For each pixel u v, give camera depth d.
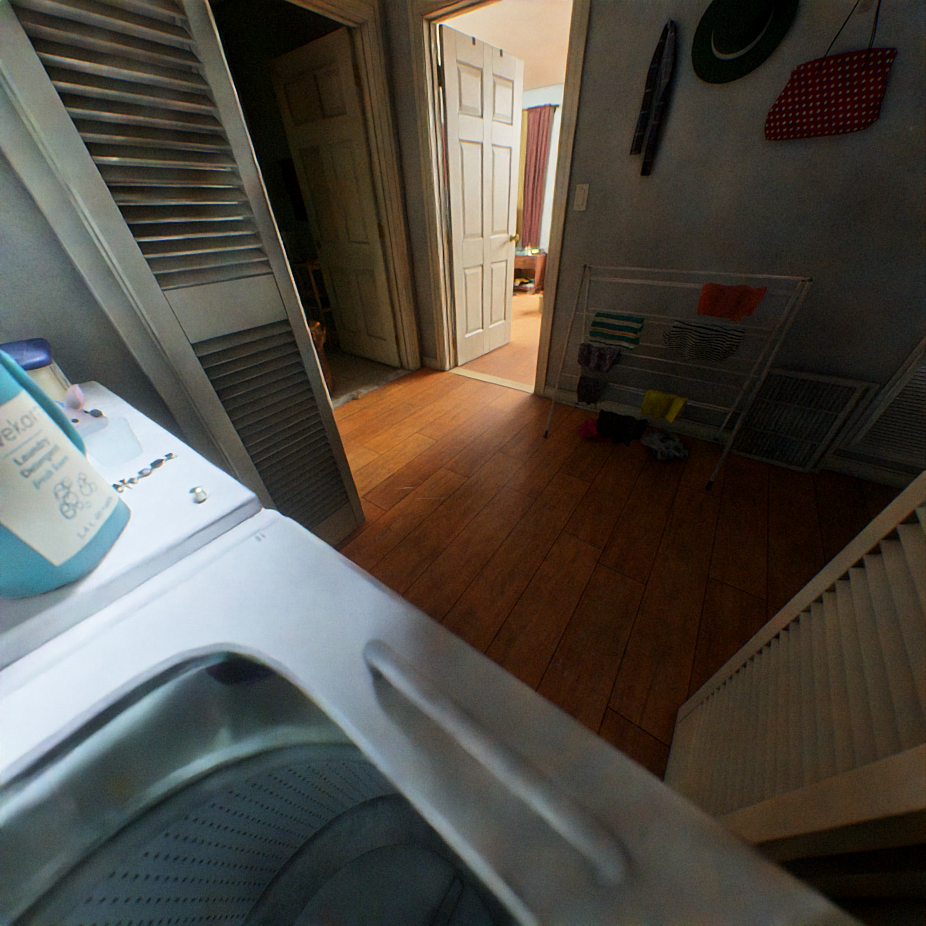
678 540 1.498
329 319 3.708
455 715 0.196
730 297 1.454
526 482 1.836
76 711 0.239
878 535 0.471
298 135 2.509
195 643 0.275
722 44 1.284
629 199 1.757
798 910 0.165
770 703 0.556
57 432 0.332
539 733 0.222
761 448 1.912
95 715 0.243
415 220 2.511
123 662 0.264
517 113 2.586
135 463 0.489
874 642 0.412
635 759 0.914
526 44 3.309
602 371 1.852
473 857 0.182
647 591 1.306
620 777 0.204
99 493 0.360
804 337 1.649
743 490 1.743
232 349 0.939
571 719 0.231
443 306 2.776
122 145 0.670
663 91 1.466
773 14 1.240
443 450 2.097
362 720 0.231
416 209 2.462
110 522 0.366
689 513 1.625
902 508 0.448
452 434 2.242
